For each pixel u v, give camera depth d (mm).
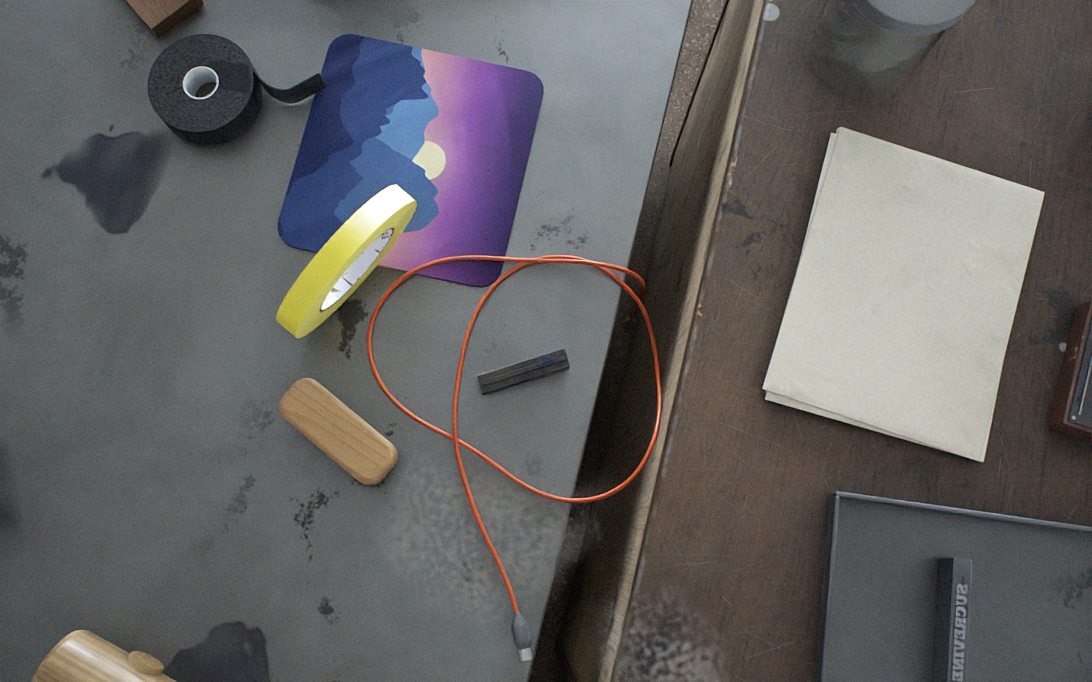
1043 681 655
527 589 759
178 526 762
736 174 726
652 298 1320
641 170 832
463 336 798
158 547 758
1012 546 673
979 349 696
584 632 1053
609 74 849
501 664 747
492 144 830
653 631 658
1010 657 658
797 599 665
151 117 830
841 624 659
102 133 826
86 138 825
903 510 676
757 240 716
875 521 674
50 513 762
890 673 654
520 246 815
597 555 1149
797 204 723
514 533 767
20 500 763
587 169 831
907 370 692
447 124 833
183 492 767
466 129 832
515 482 775
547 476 777
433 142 829
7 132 824
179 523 763
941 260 709
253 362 790
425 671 745
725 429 687
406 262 807
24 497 764
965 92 745
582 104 843
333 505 768
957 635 638
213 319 796
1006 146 736
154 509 764
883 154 725
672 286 1020
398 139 829
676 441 685
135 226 810
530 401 789
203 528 762
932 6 634
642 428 955
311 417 747
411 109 835
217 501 767
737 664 655
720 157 841
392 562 761
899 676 653
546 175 829
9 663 738
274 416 781
